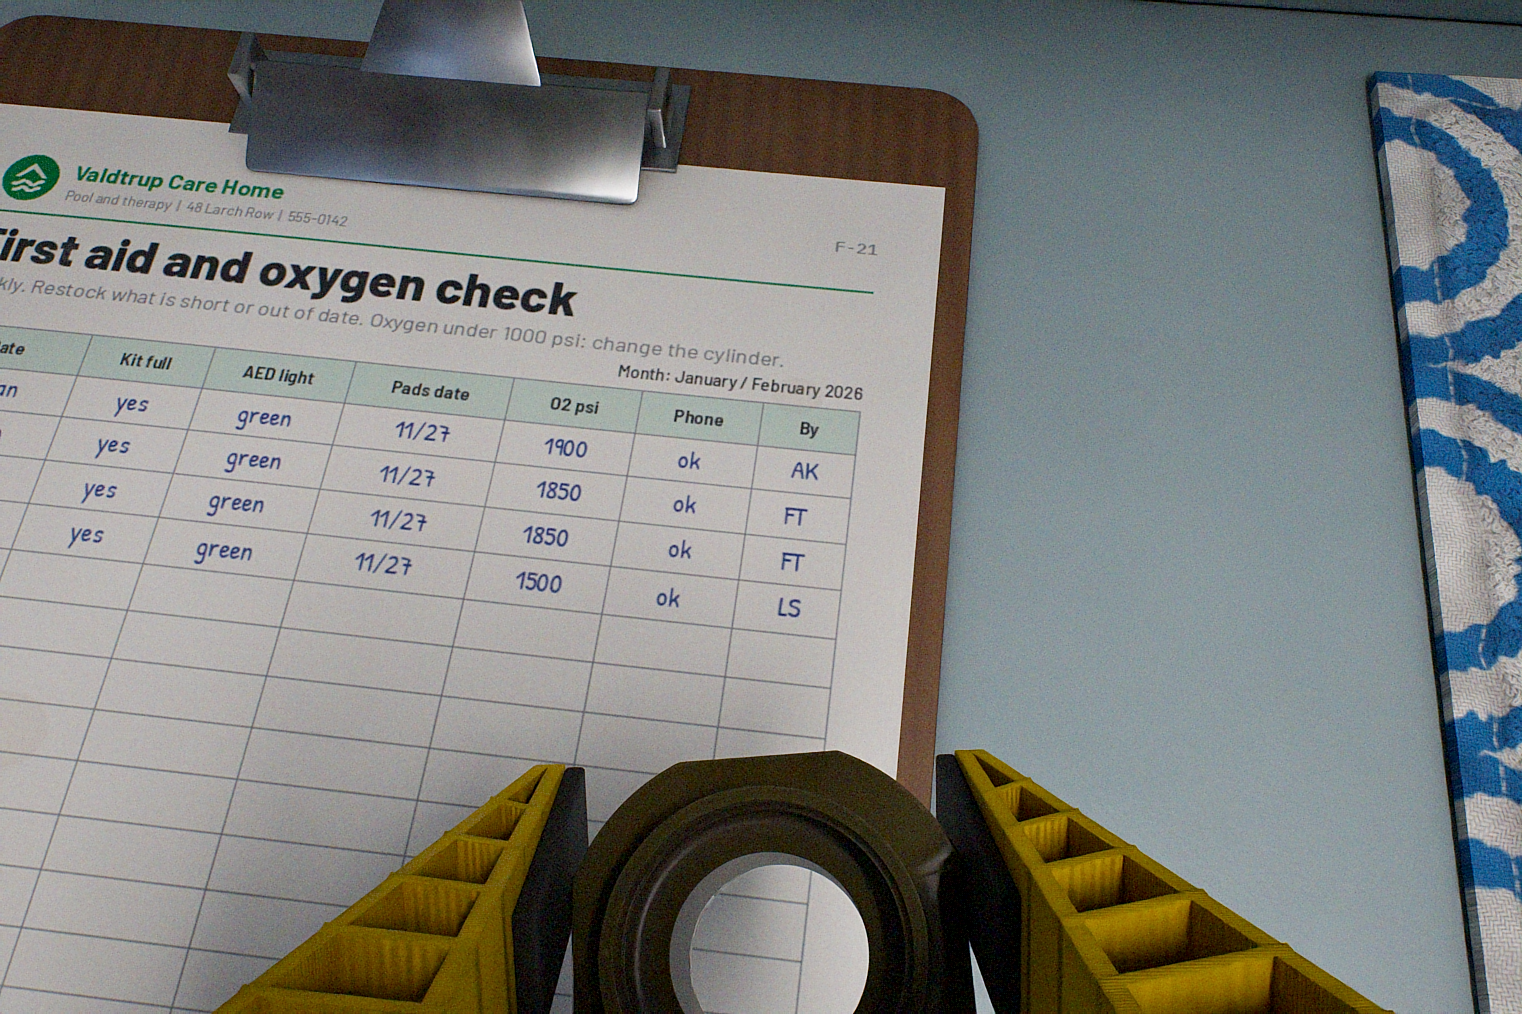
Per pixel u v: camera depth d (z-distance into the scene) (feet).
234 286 0.878
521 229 0.896
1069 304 0.881
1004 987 0.336
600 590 0.791
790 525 0.807
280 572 0.796
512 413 0.839
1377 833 0.739
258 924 0.713
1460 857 0.733
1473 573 0.787
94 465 0.825
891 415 0.836
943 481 0.818
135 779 0.746
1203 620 0.791
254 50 0.918
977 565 0.807
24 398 0.845
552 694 0.764
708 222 0.898
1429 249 0.881
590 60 0.958
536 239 0.893
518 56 0.901
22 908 0.718
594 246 0.891
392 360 0.855
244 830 0.734
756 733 0.754
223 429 0.835
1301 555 0.807
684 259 0.886
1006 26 0.980
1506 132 0.920
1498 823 0.728
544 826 0.384
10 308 0.872
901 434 0.831
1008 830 0.352
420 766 0.748
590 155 0.900
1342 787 0.750
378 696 0.764
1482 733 0.748
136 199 0.907
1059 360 0.864
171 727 0.757
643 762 0.748
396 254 0.888
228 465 0.825
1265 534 0.813
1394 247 0.888
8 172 0.918
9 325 0.867
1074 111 0.947
